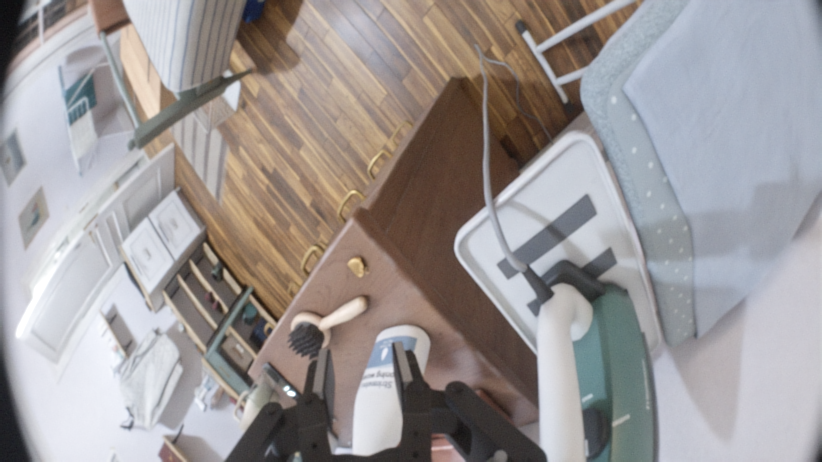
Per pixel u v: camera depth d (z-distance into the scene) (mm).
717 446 139
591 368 201
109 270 1246
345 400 564
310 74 1133
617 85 151
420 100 1080
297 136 1316
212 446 1586
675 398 239
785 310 103
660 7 115
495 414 102
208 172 1676
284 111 1262
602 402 172
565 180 210
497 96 990
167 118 719
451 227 459
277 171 1469
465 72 979
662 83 133
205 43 703
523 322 299
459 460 367
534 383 447
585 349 219
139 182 1363
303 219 1594
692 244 178
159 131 701
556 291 222
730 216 147
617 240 219
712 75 110
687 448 181
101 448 636
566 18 772
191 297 1861
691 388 222
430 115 592
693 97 127
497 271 274
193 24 598
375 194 361
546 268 256
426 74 1021
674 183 159
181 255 1782
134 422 1057
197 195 1887
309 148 1332
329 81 1130
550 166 209
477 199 589
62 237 824
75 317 777
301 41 1061
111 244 1197
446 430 116
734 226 148
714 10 86
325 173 1382
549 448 134
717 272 176
